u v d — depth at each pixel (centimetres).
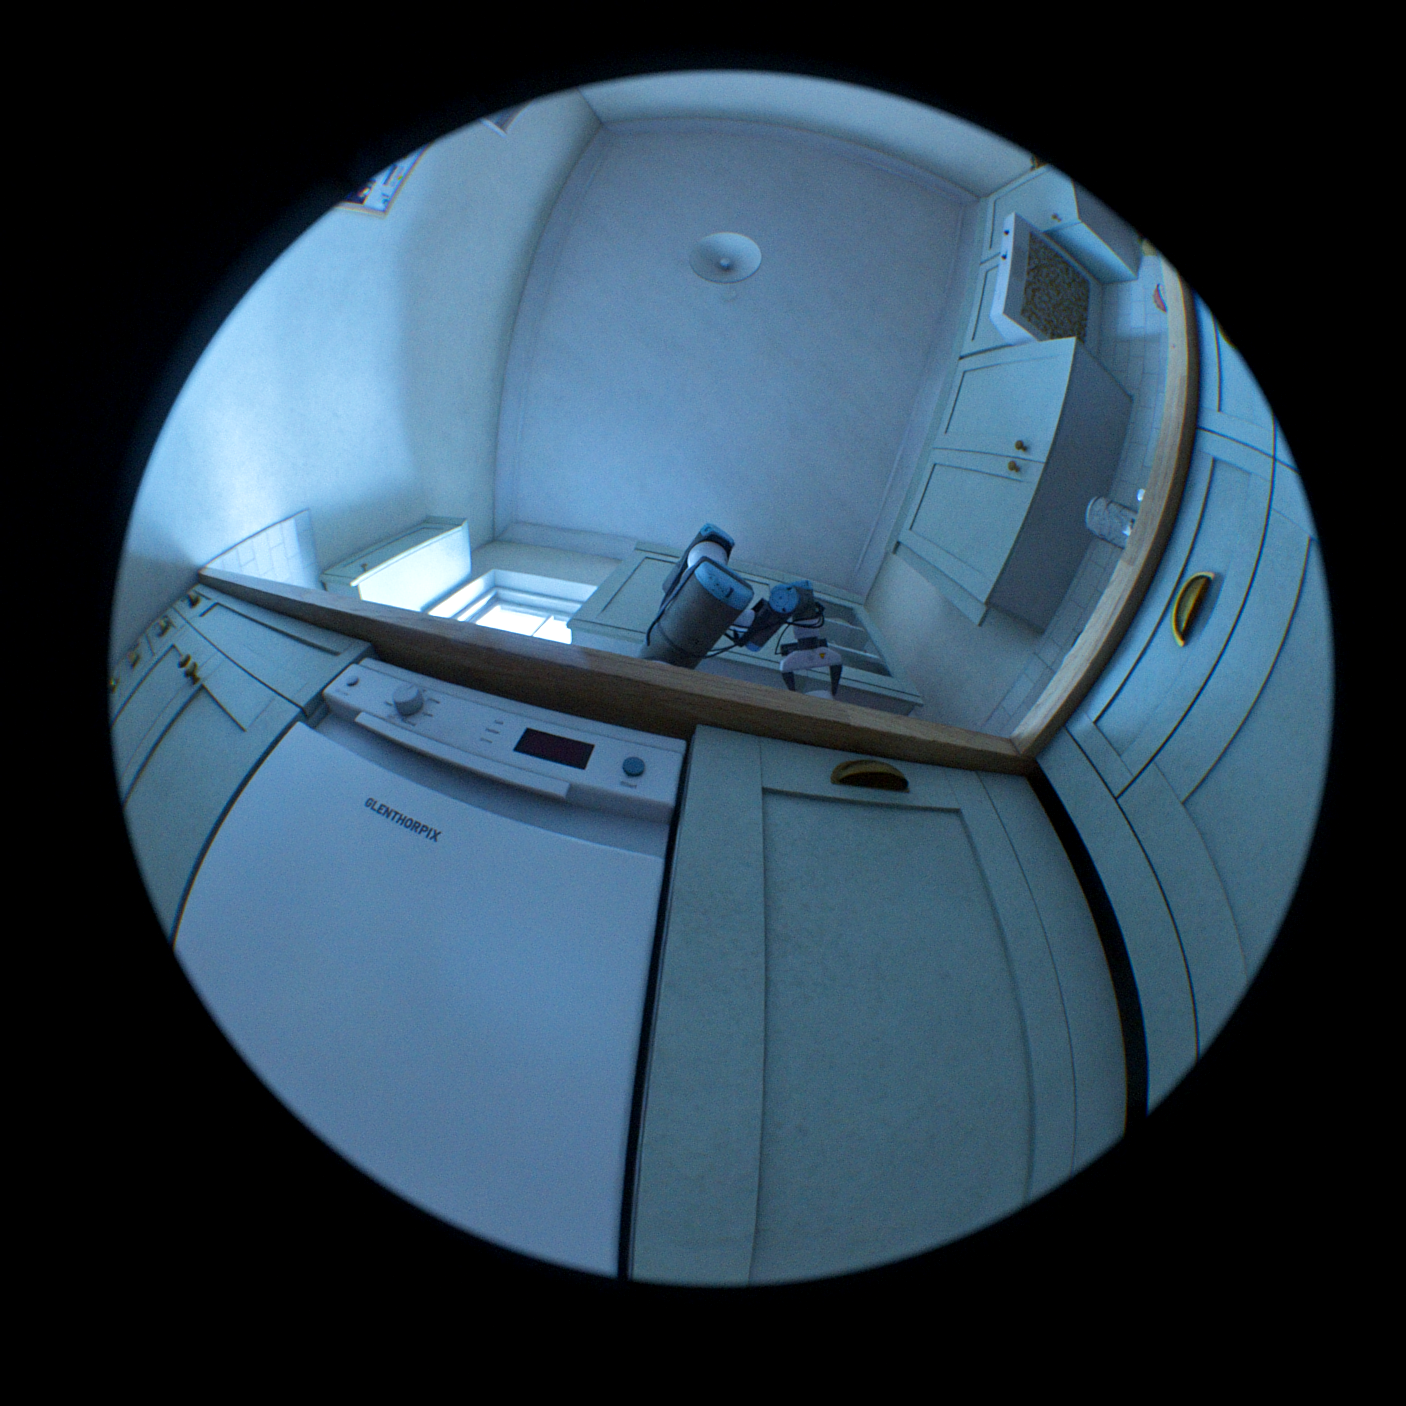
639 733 35.8
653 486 211.9
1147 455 38.9
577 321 141.7
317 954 8.6
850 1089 12.4
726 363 163.0
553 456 198.0
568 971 16.7
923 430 172.0
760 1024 16.1
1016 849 31.2
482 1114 6.4
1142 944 12.6
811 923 23.6
